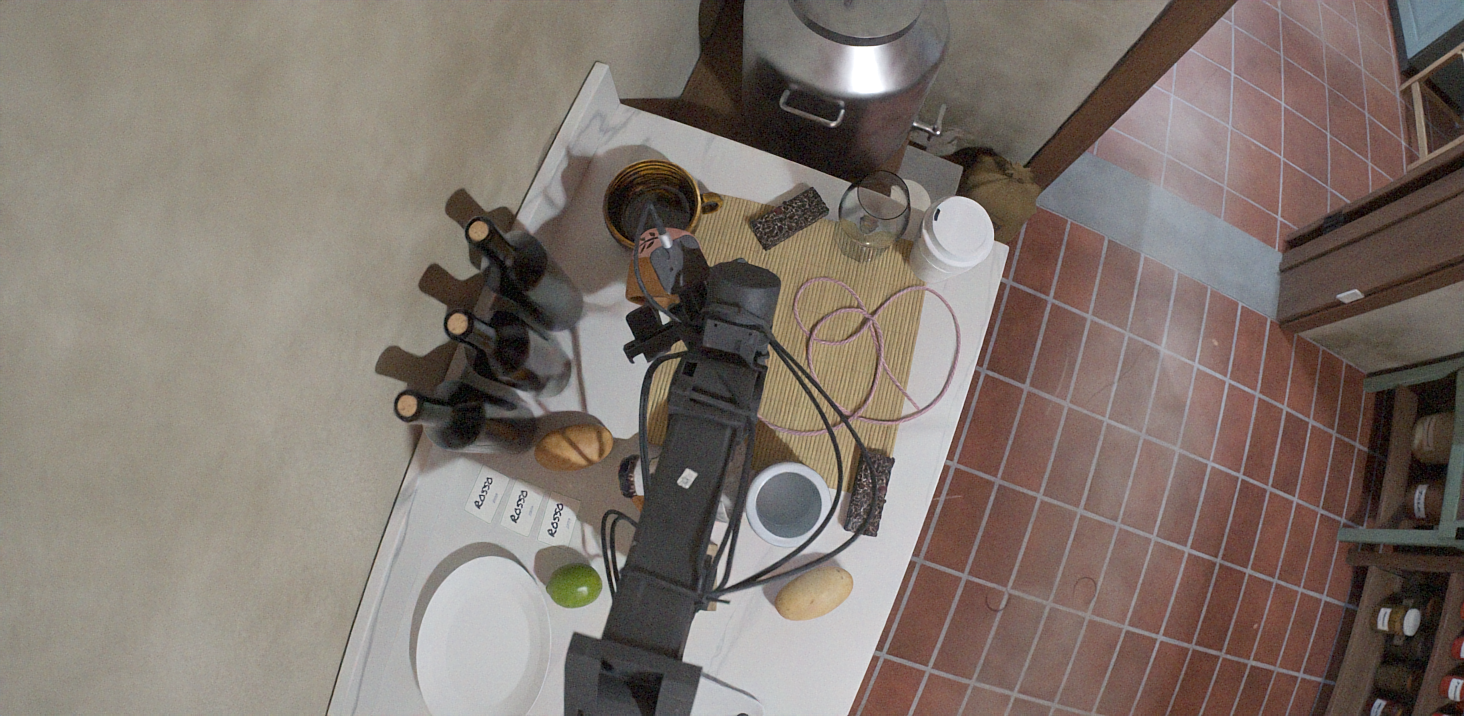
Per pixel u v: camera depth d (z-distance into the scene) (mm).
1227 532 1690
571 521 830
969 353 874
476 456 845
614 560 550
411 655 792
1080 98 1359
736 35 1322
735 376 540
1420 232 1216
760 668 797
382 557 722
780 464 736
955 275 825
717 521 769
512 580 801
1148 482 1720
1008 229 1694
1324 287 1599
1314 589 1645
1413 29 1911
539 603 789
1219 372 1780
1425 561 1306
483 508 831
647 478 696
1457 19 1605
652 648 398
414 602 806
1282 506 1700
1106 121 1368
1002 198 1605
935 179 1594
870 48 933
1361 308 1468
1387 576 1511
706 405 519
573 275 891
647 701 423
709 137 930
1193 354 1791
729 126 1280
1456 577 1164
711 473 487
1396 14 2073
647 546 443
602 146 927
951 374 864
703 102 1290
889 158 1252
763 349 611
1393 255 1314
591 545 825
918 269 858
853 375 864
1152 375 1778
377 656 752
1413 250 1235
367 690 745
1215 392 1769
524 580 795
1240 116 1954
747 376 542
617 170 920
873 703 1611
